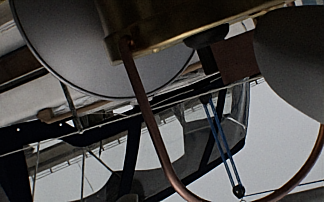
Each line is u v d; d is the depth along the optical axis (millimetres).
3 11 948
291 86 157
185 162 7289
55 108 4298
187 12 198
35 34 250
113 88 262
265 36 159
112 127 4923
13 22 4008
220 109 5884
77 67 254
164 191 5799
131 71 204
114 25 215
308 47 149
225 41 216
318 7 156
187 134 7255
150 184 7439
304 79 151
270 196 229
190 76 4039
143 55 251
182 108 7175
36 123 4685
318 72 147
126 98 266
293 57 151
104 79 259
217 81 5689
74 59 253
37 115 4291
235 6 197
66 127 4755
